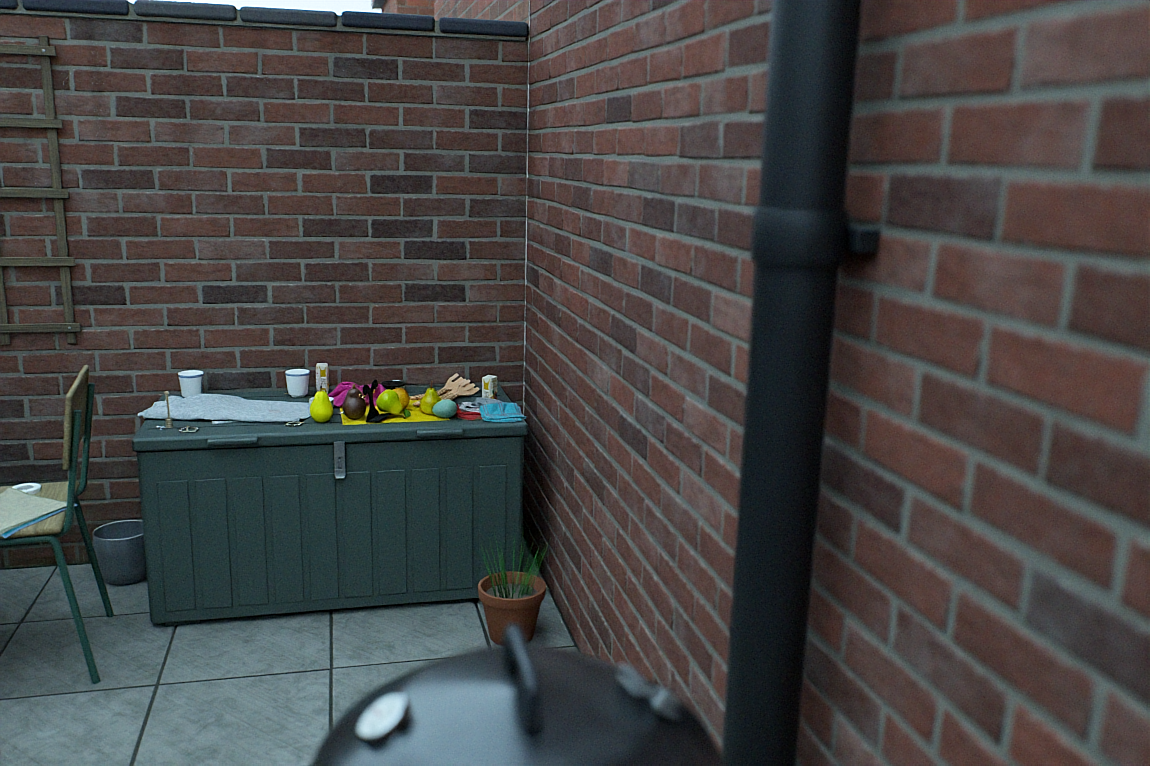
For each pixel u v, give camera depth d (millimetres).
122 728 2484
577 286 2815
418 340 3534
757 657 1389
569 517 3001
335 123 3303
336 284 3424
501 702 980
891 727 1261
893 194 1217
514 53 3383
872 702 1303
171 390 3374
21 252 3165
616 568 2499
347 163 3339
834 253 1259
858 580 1331
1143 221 844
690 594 1971
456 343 3571
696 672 1954
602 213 2534
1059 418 953
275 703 2613
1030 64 974
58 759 2353
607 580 2588
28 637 2921
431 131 3378
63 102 3098
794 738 1437
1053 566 968
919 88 1157
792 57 1211
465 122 3401
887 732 1271
